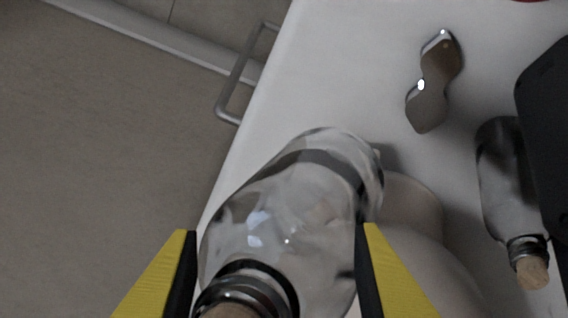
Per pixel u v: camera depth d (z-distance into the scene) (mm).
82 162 1005
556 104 282
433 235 352
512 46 324
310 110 356
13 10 1234
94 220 927
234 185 391
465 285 292
